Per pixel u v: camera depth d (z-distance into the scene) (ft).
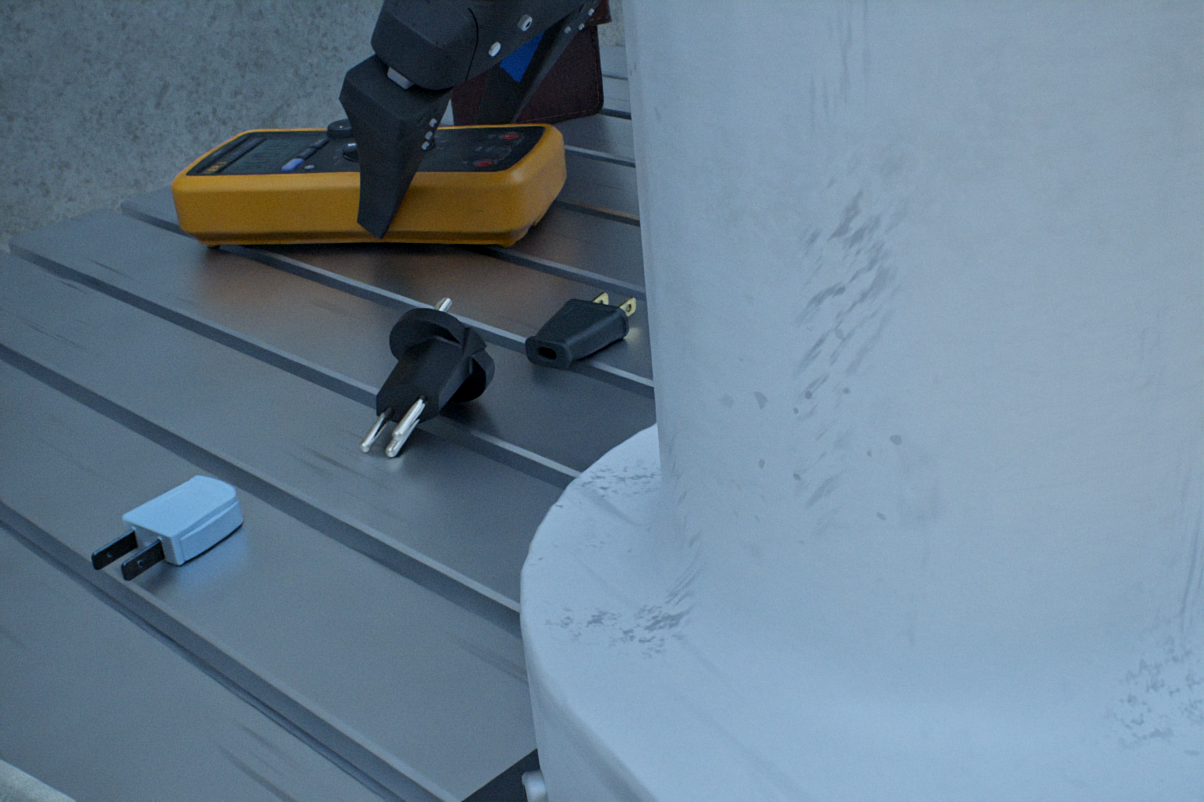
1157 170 0.495
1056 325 0.511
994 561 0.552
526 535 1.453
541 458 1.596
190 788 1.159
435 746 1.178
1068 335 0.513
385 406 1.671
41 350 1.990
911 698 0.580
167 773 1.178
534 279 2.062
